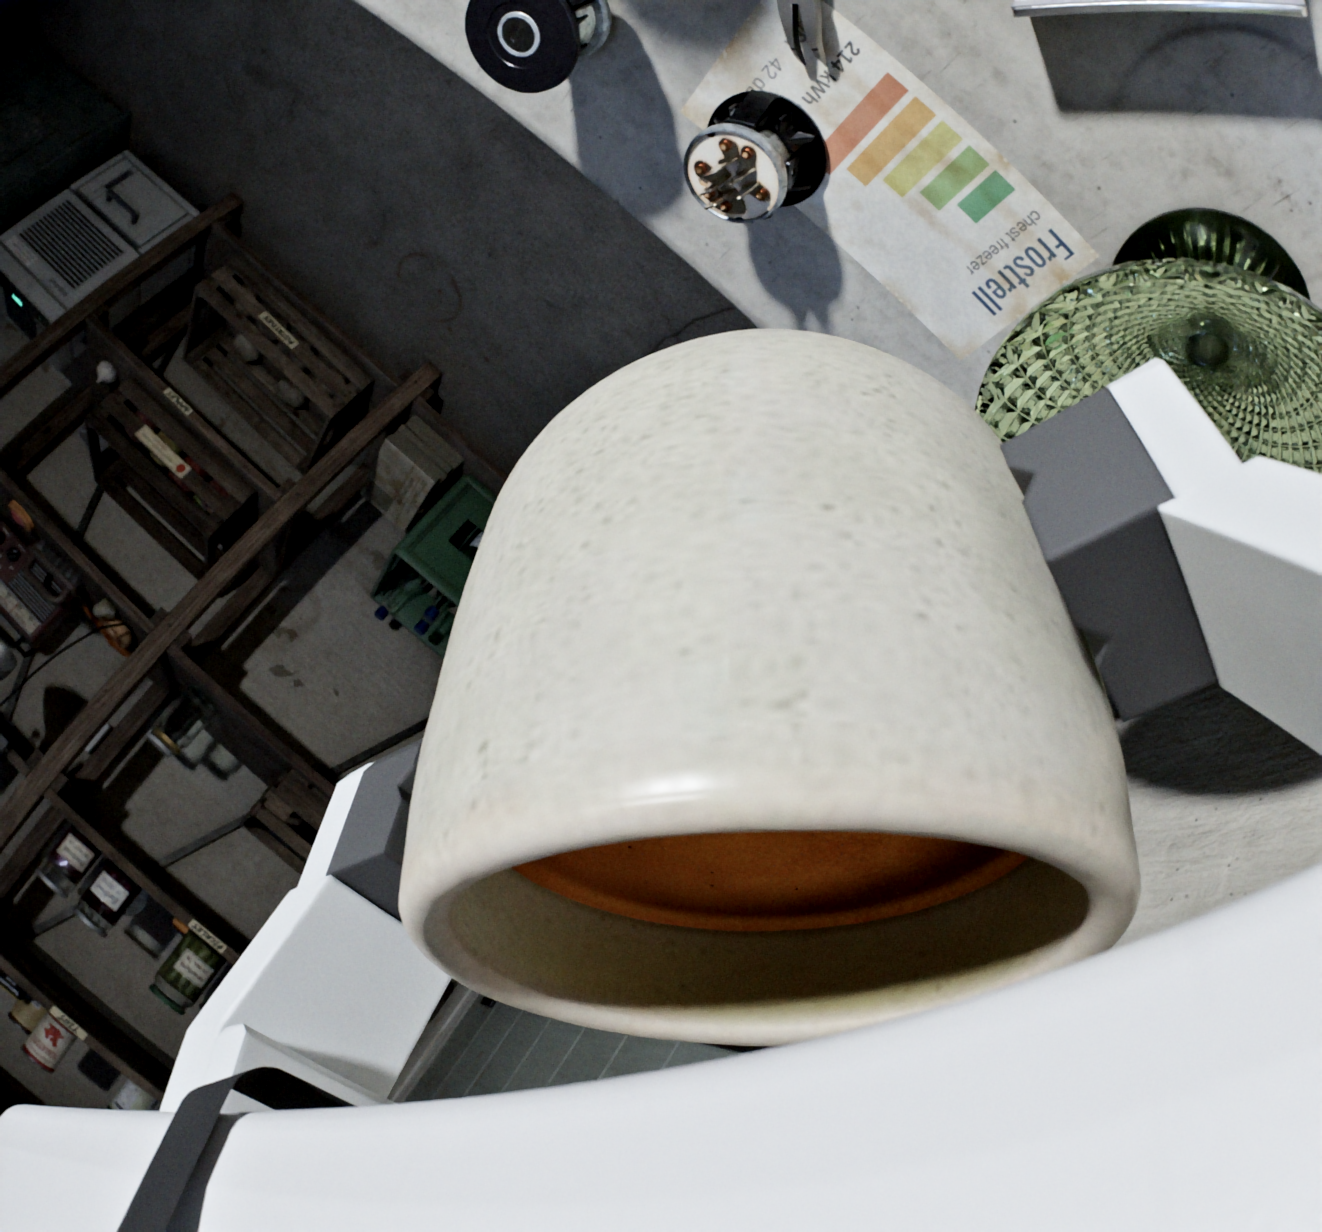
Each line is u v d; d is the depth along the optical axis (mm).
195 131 1810
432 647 2207
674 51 329
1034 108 272
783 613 54
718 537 59
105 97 1860
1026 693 54
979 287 342
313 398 1906
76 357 1932
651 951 95
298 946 83
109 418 1751
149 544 2052
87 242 1793
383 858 83
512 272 1693
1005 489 69
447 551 1991
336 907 86
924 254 344
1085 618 56
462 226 1662
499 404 2020
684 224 397
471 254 1709
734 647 53
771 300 405
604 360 1750
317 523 2199
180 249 1836
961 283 345
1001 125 284
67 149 1754
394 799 88
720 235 392
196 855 1909
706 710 51
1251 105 221
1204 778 454
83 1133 65
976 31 261
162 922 1827
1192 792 455
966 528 61
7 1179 68
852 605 54
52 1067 1307
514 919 86
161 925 1823
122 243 1840
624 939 95
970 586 58
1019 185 298
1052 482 57
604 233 1511
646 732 52
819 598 55
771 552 57
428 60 1383
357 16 1364
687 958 96
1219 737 464
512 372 1916
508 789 55
